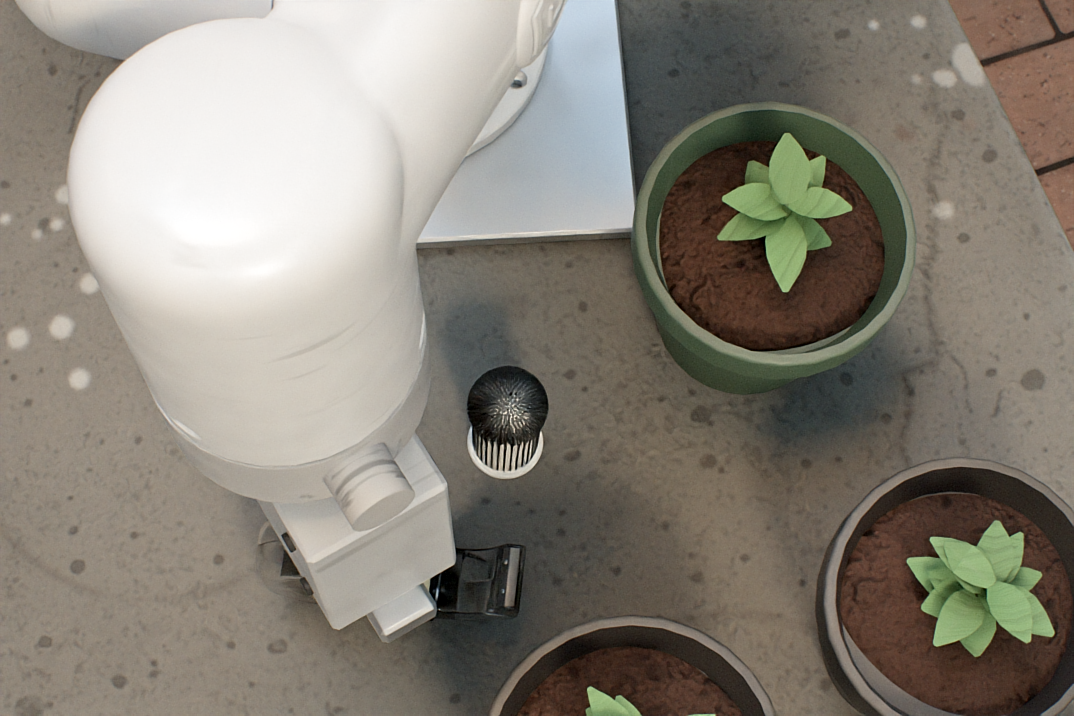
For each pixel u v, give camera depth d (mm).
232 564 717
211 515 722
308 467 467
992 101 784
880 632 633
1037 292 758
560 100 767
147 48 397
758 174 656
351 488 469
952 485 649
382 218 389
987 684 629
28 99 772
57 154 765
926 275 759
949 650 630
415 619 578
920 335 751
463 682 706
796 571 722
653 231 673
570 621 714
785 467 734
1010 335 752
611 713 582
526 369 743
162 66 391
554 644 616
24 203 758
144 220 377
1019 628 587
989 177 773
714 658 620
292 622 711
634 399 740
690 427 738
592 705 582
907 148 776
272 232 375
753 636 714
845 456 736
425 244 751
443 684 705
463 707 703
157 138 383
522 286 753
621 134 763
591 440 735
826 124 675
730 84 782
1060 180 1645
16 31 782
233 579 715
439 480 510
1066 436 740
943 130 779
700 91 781
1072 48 1686
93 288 748
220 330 386
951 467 637
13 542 716
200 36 395
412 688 704
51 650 704
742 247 669
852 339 650
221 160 381
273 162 380
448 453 732
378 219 387
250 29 396
